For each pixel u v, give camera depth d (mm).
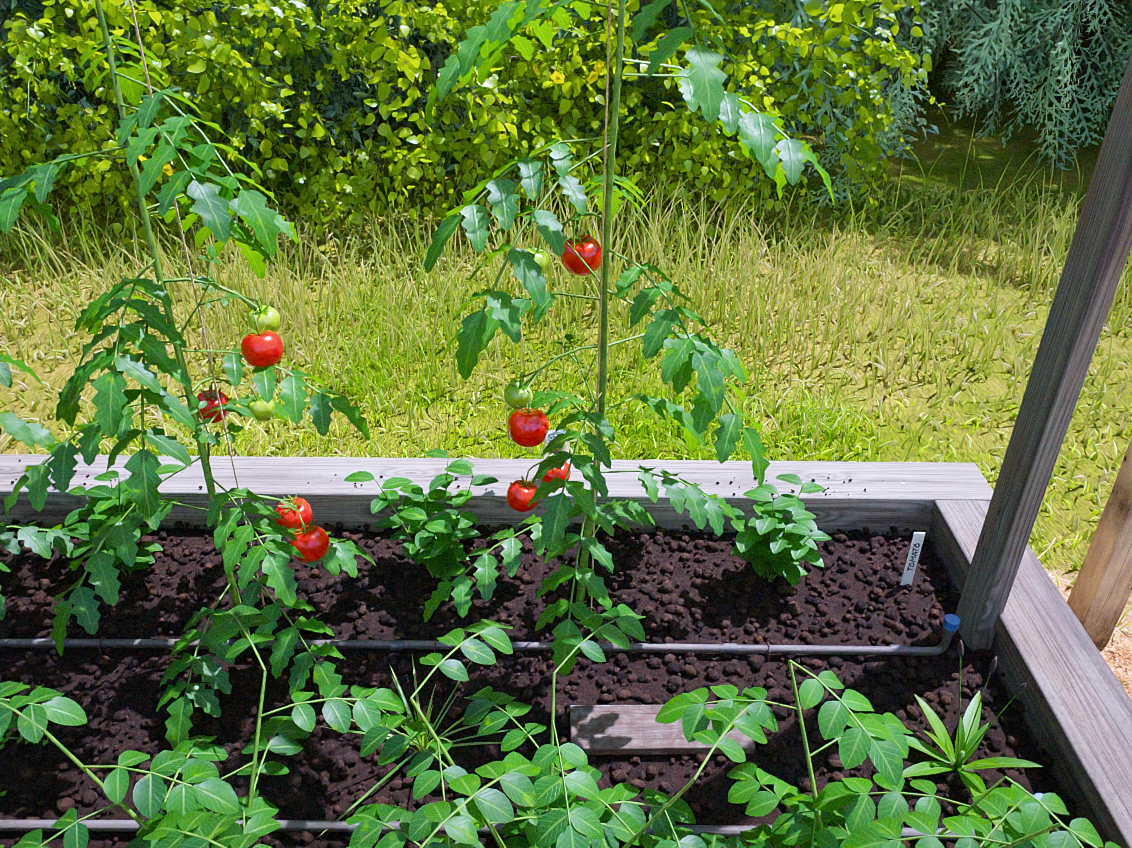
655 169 5242
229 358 1429
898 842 982
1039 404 1464
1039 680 1522
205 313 3732
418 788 1014
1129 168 1236
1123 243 1287
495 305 1196
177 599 1805
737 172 5065
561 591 1834
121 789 1019
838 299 3829
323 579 1863
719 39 1046
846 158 5009
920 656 1697
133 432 1270
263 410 1617
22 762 1485
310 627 1583
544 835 1039
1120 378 3586
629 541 1944
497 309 1195
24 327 3862
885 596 1835
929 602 1821
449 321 3883
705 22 4707
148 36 4528
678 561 1916
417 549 1774
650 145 4719
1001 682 1669
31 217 4799
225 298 1393
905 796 1431
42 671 1650
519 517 1992
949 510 1915
